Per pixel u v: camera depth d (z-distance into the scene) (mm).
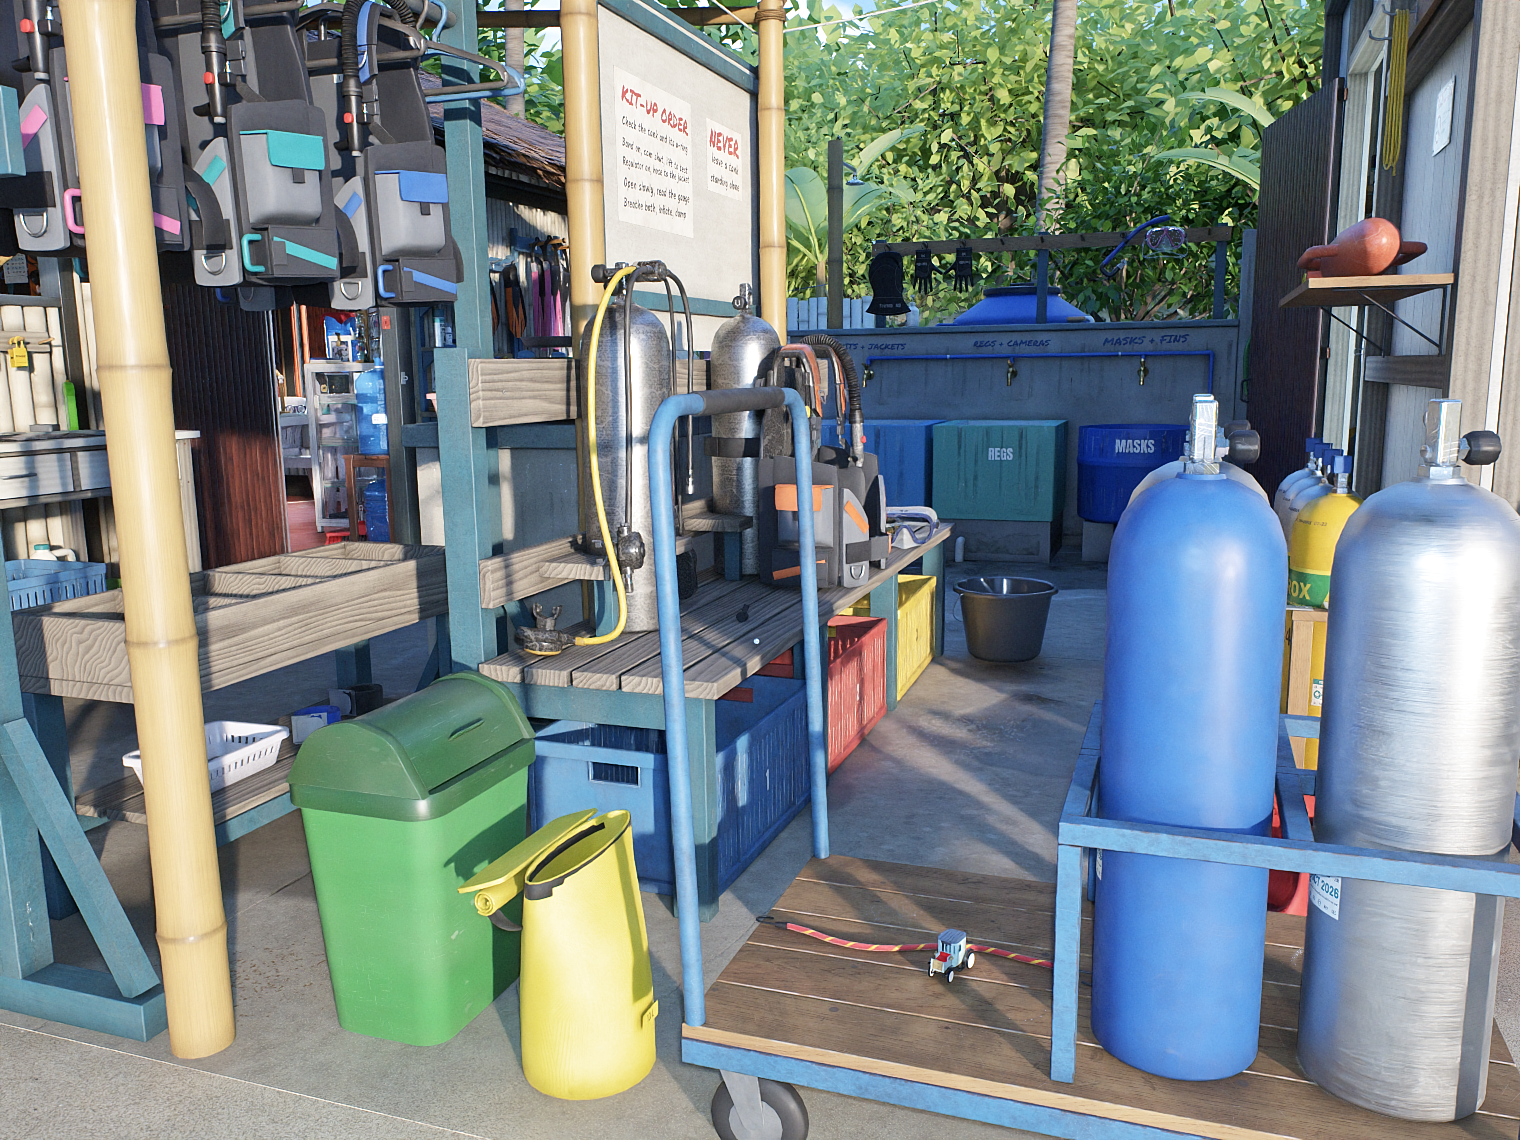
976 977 1544
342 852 1727
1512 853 2398
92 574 3650
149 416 1596
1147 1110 1265
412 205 2366
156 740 1660
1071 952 1287
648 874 2258
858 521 2882
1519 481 2339
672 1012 1847
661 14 3301
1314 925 1294
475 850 1788
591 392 2242
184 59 2206
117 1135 1569
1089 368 6303
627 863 1699
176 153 1883
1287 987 1509
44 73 1737
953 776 2888
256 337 4920
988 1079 1323
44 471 3420
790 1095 1456
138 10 1835
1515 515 1166
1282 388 5000
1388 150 2850
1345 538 1229
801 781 2671
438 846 1698
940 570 4035
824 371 4067
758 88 3896
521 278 6959
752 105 3988
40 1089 1673
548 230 7225
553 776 2298
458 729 1794
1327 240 4485
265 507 4999
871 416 6745
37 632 2083
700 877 2132
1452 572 1139
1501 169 2263
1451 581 1140
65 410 3983
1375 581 1181
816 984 1532
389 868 1703
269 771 2383
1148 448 5709
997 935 1657
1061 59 13101
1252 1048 1332
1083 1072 1334
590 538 2435
